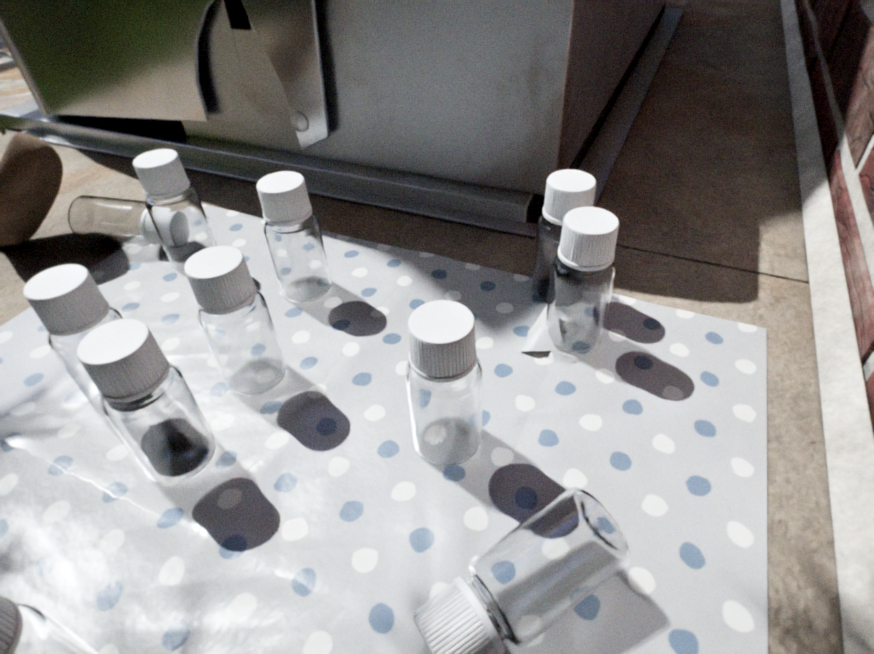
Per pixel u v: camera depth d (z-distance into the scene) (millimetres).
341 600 216
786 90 638
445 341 215
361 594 218
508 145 414
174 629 213
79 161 551
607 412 287
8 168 366
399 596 219
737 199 452
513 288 370
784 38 800
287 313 357
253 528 242
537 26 354
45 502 256
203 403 301
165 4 444
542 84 376
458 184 448
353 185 473
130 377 220
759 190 462
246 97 486
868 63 414
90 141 580
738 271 378
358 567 228
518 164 421
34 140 376
